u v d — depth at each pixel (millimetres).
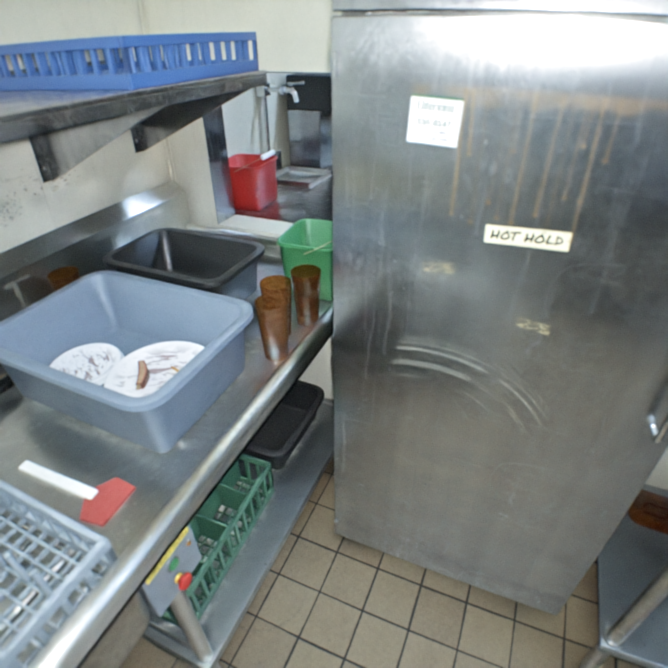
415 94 713
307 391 1835
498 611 1444
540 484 1044
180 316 1167
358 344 1042
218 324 1123
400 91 720
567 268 762
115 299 1244
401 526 1356
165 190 1680
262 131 2254
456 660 1327
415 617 1436
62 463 897
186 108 1418
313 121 2332
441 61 673
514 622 1414
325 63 1302
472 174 744
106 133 1121
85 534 664
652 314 742
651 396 819
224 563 1288
